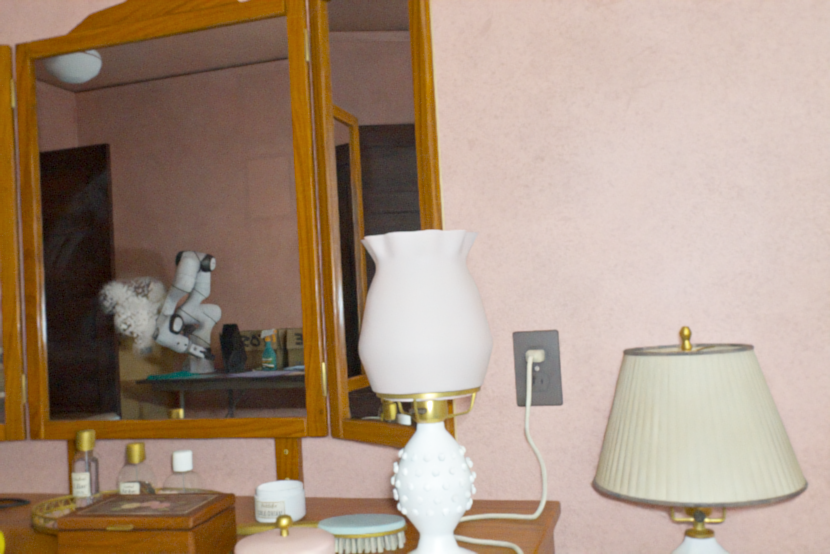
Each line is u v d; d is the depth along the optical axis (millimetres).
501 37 1221
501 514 1070
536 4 1206
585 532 1169
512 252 1209
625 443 944
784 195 1101
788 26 1104
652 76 1155
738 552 1108
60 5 1461
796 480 902
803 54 1098
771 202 1105
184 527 841
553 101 1196
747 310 1112
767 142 1108
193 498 927
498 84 1221
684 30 1144
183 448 1367
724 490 868
